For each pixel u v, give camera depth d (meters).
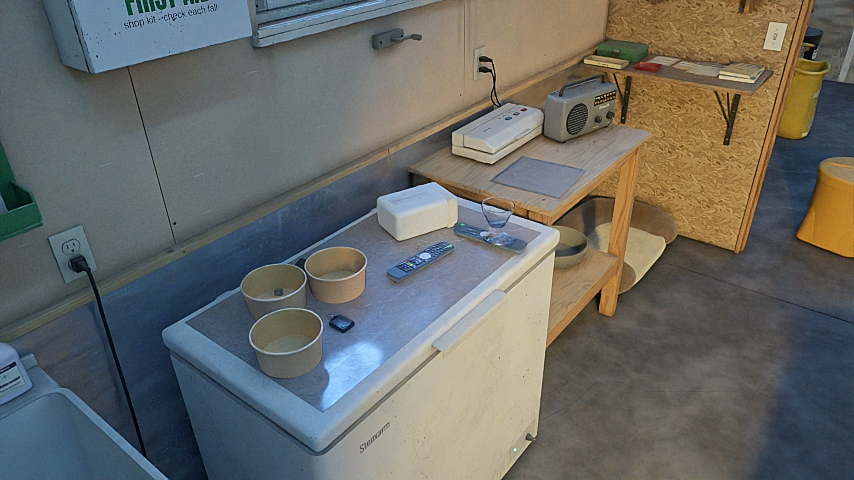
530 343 1.832
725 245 3.202
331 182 1.837
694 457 2.095
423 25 2.000
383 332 1.369
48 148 1.220
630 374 2.443
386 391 1.260
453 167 2.095
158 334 1.521
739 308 2.788
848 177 3.008
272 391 1.222
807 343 2.576
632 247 3.130
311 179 1.814
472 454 1.739
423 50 2.039
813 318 2.715
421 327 1.381
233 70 1.496
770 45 2.695
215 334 1.377
